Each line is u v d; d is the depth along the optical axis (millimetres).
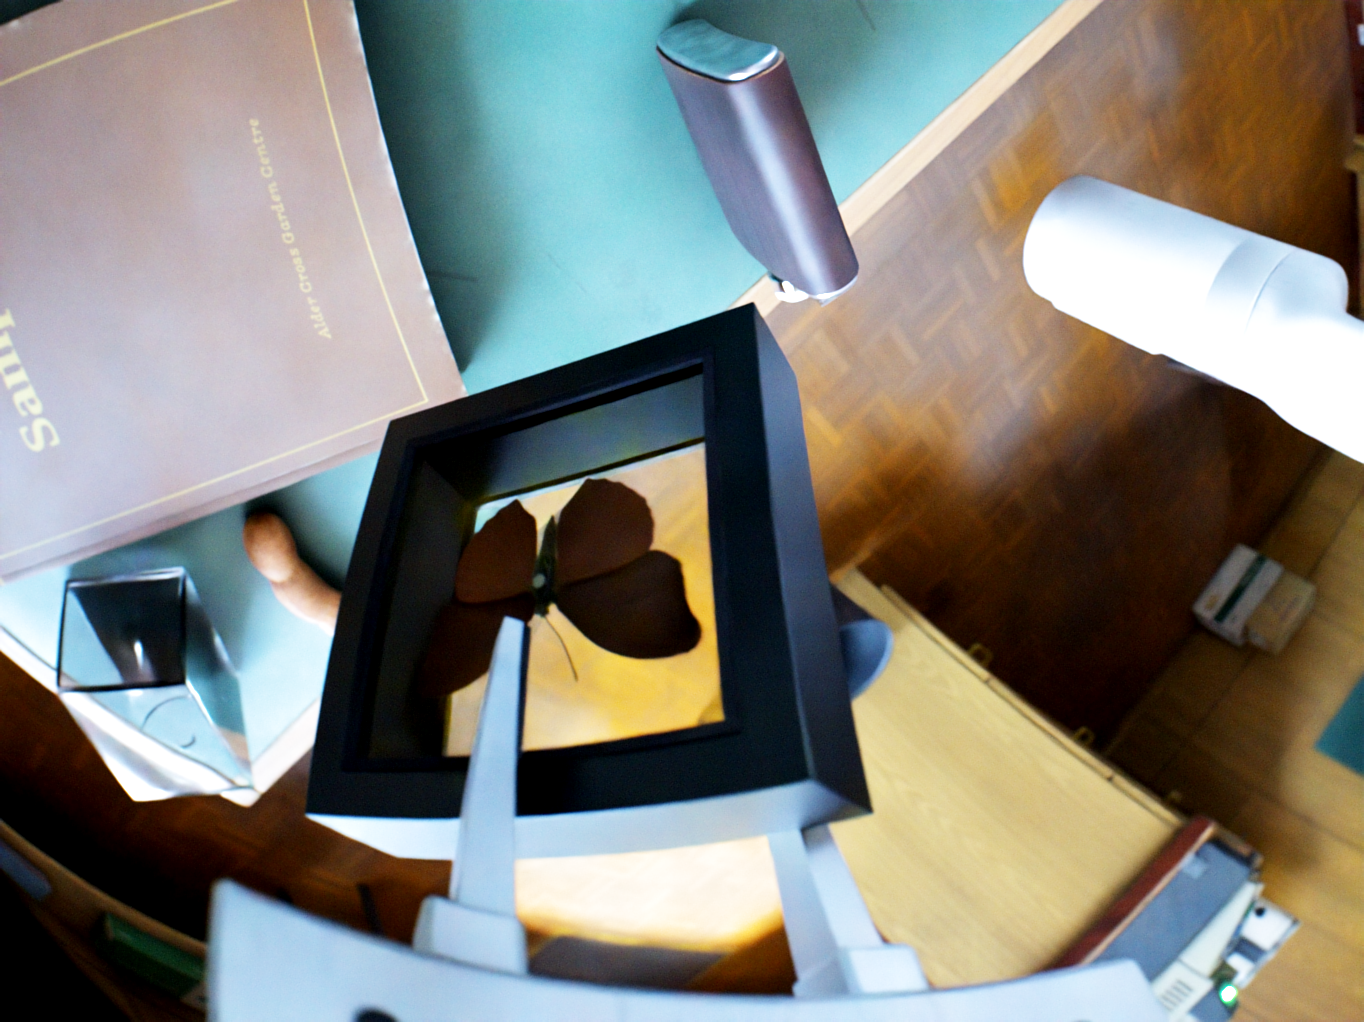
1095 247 524
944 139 492
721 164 337
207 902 667
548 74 329
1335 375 398
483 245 325
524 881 1236
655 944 1557
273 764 267
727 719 115
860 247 1472
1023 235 1763
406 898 1026
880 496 1675
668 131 374
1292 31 2390
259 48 219
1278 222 2643
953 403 1752
